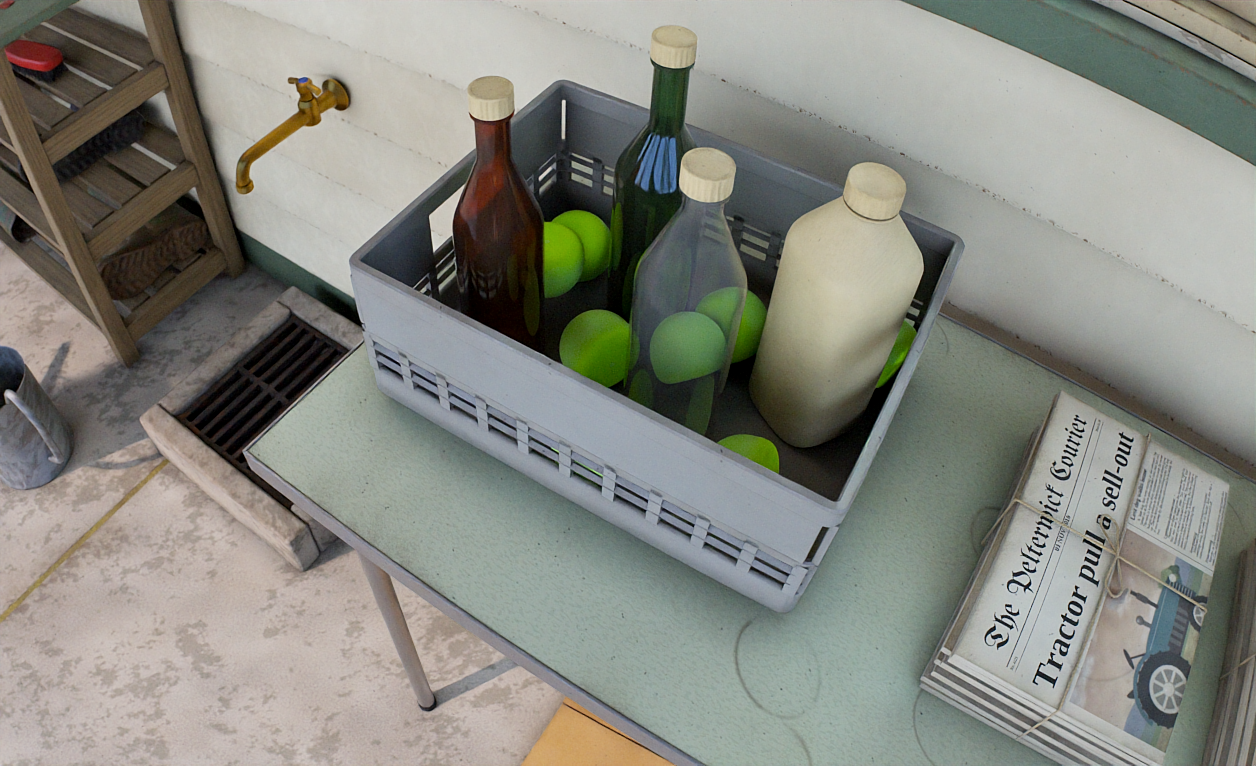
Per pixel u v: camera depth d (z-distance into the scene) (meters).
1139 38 0.571
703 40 0.880
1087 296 0.772
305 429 0.770
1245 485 0.686
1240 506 0.671
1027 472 0.654
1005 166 0.749
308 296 1.751
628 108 0.796
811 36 0.804
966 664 0.541
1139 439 0.650
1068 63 0.615
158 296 1.788
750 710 0.595
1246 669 0.524
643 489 0.630
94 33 1.627
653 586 0.667
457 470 0.741
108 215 1.607
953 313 0.902
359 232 1.565
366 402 0.790
